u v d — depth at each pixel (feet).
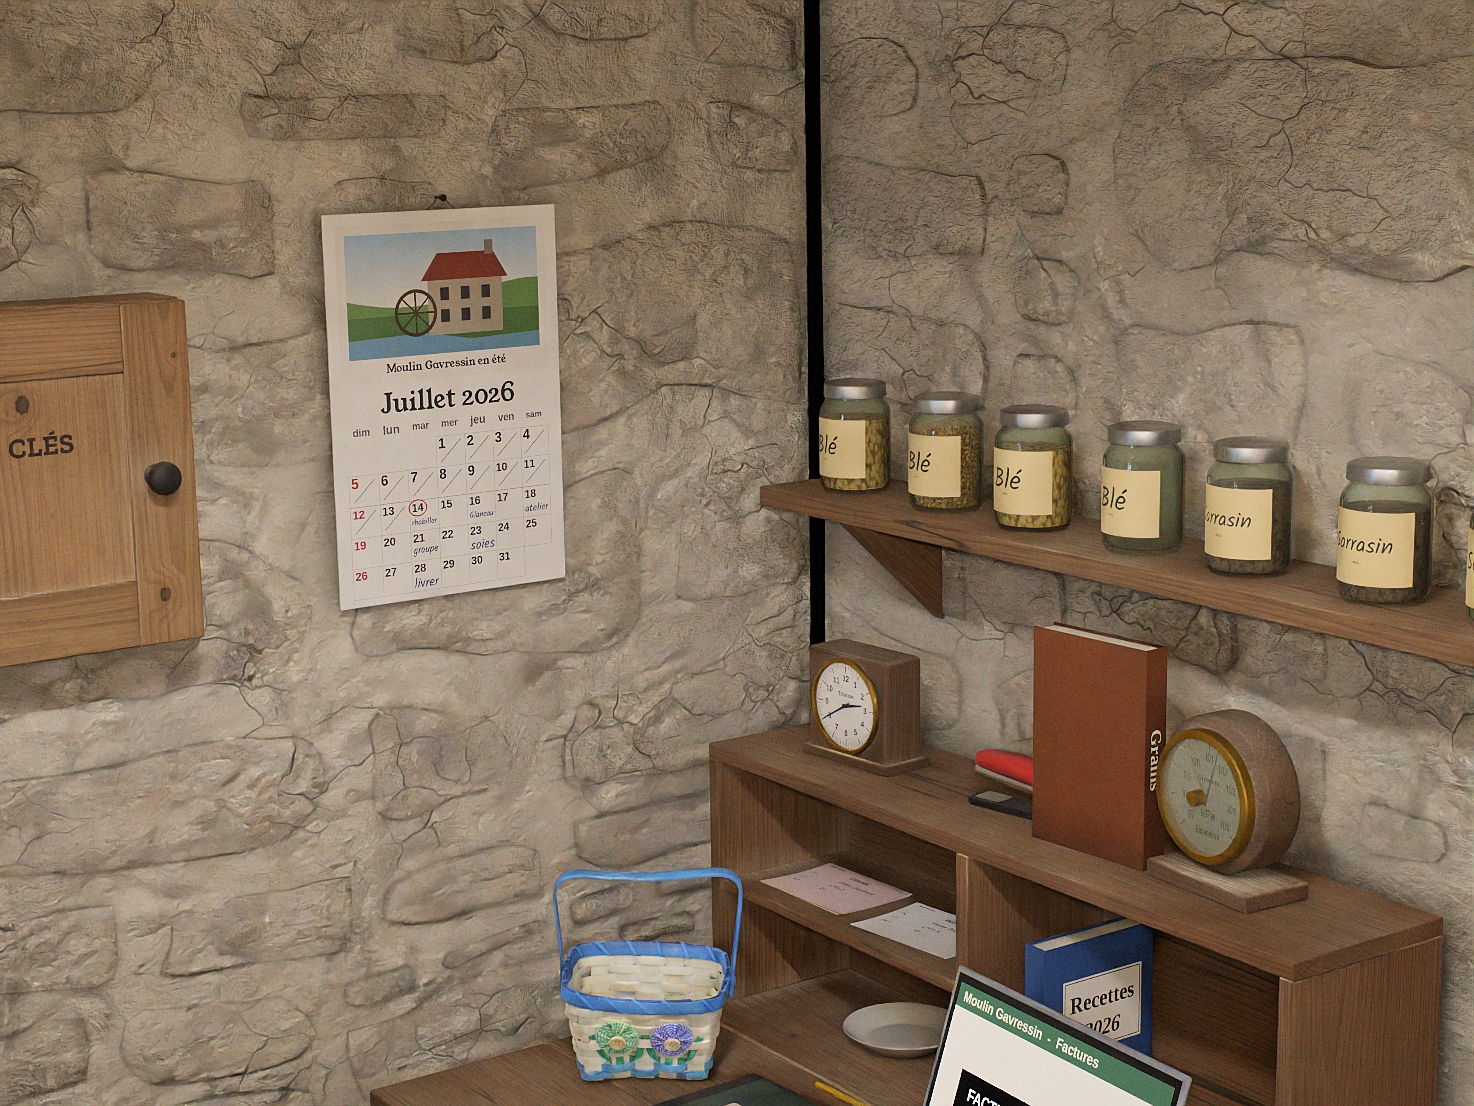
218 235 8.151
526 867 9.223
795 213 9.516
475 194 8.693
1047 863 7.868
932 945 8.657
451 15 8.527
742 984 9.562
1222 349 7.829
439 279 8.599
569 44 8.826
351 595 8.587
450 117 8.592
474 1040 9.213
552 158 8.842
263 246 8.250
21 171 7.763
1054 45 8.307
